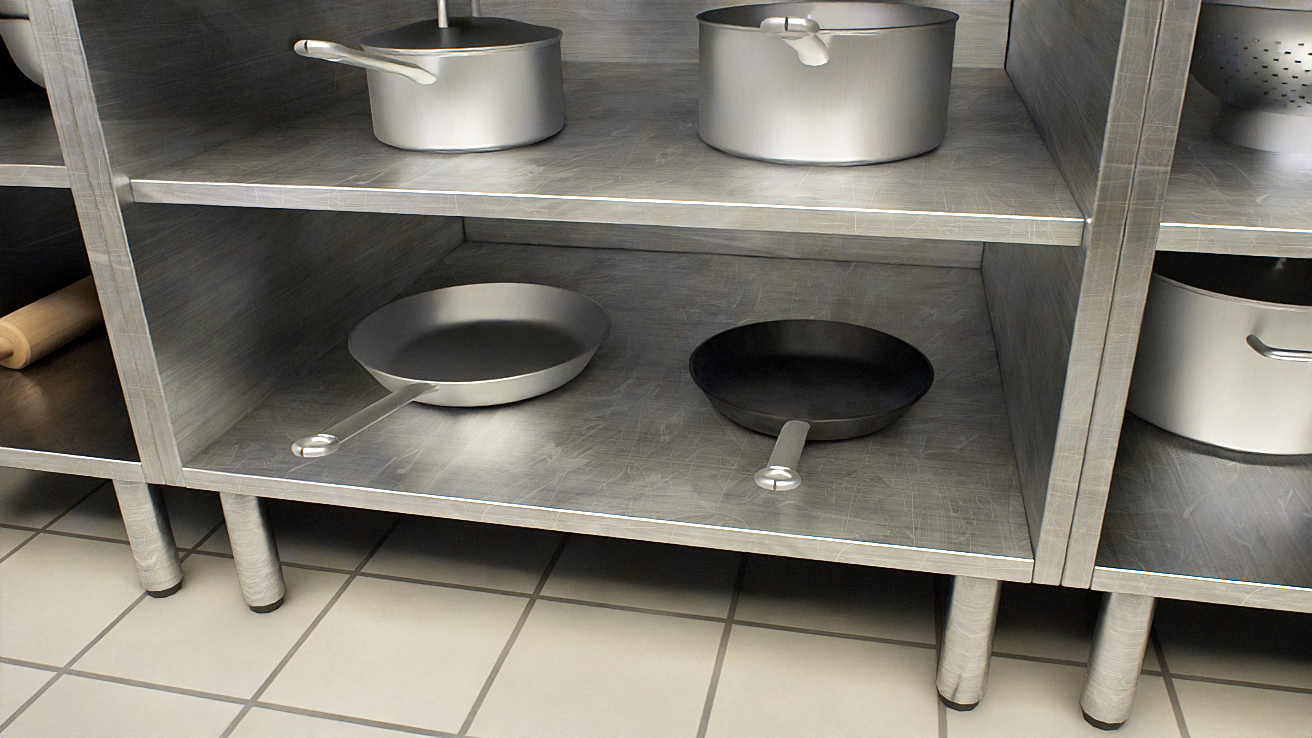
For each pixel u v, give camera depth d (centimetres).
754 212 75.5
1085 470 76.0
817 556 84.3
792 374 110.7
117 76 84.0
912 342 119.2
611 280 140.2
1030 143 91.7
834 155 83.6
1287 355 85.0
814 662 95.5
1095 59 71.1
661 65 137.2
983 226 72.2
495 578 108.3
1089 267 69.8
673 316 127.9
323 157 92.0
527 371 112.7
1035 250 92.8
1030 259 95.5
